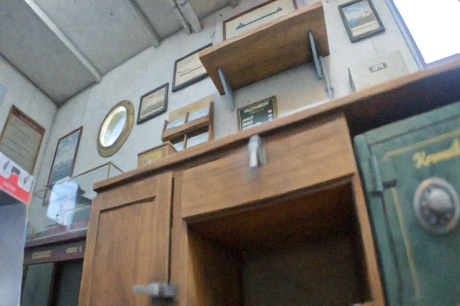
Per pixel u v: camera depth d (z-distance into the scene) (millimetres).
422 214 552
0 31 1944
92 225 982
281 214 804
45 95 2560
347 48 1400
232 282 1053
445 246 509
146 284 784
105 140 2071
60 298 1585
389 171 625
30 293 1741
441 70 637
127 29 2110
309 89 1404
